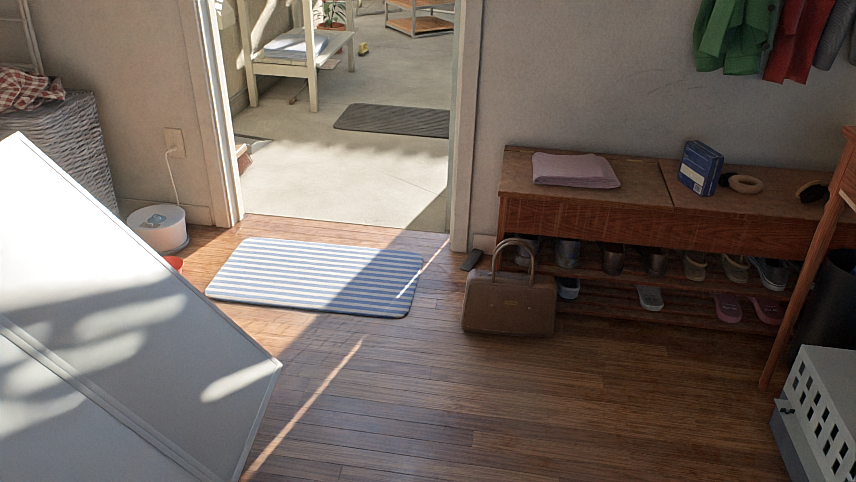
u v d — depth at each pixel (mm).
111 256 1327
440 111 3845
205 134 2393
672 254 2182
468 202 2370
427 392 1829
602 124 2159
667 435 1718
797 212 1854
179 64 2282
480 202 2378
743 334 2099
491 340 2035
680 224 1902
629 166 2104
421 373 1896
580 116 2156
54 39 2306
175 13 2189
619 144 2185
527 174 2029
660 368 1945
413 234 2596
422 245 2524
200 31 2208
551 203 1931
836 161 2105
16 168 1250
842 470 1383
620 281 2046
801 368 1654
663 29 1979
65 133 2101
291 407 1765
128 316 1283
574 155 2103
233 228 2596
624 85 2083
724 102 2063
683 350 2021
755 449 1686
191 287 1467
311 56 3628
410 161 3221
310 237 2552
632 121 2138
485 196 2362
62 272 1212
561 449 1666
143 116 2410
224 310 2130
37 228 1218
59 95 2095
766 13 1757
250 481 1555
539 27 2031
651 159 2160
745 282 2032
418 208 2790
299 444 1655
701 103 2075
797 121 2059
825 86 1993
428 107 3928
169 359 1310
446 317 2131
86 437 1083
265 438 1669
